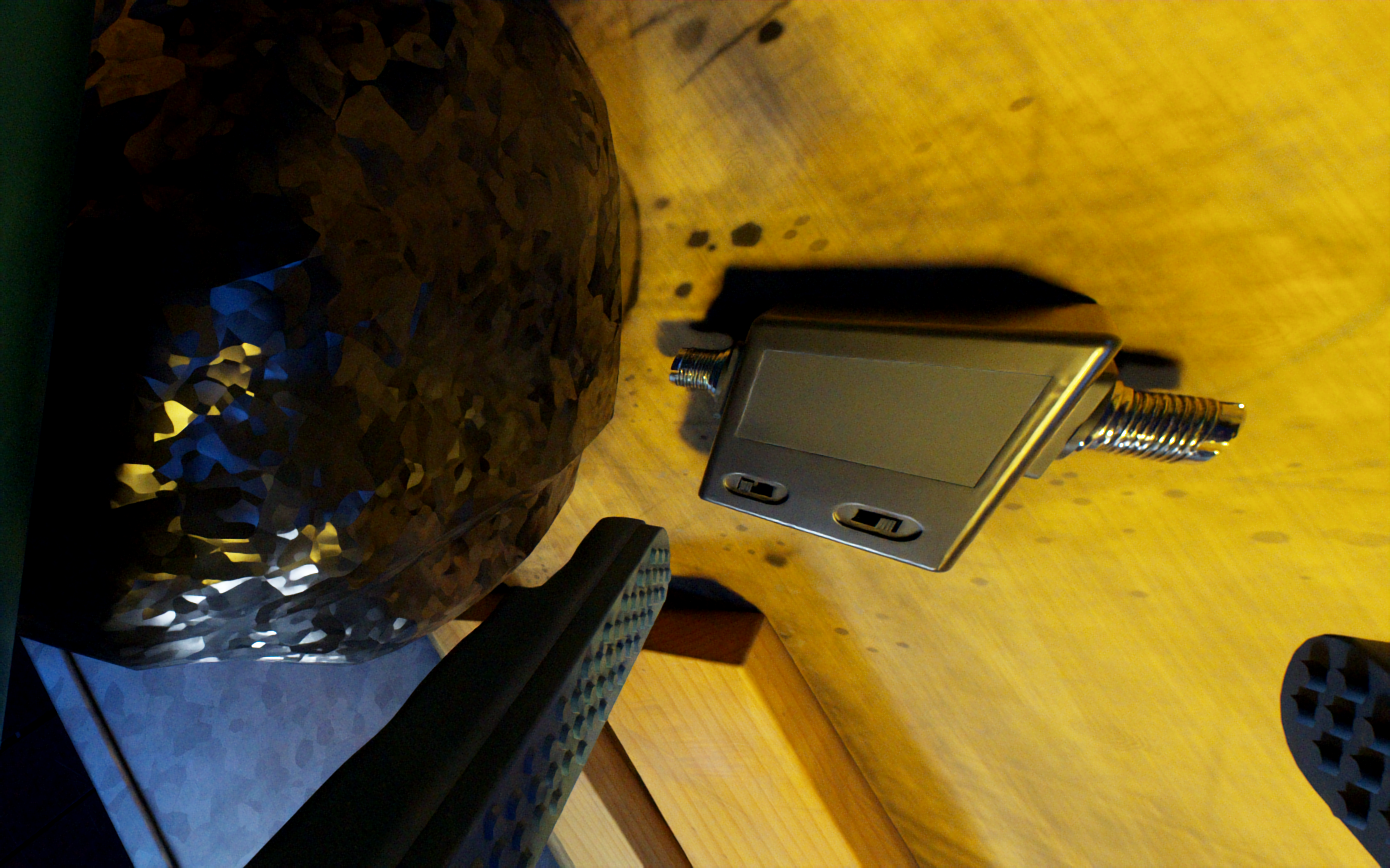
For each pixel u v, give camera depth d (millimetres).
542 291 132
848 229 129
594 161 139
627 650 67
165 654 129
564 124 128
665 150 154
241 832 353
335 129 100
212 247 89
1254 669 108
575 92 134
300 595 126
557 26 141
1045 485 121
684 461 192
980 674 147
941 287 121
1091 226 101
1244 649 108
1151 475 108
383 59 104
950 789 166
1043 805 148
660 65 146
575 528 254
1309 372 90
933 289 122
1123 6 89
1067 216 103
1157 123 91
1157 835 131
